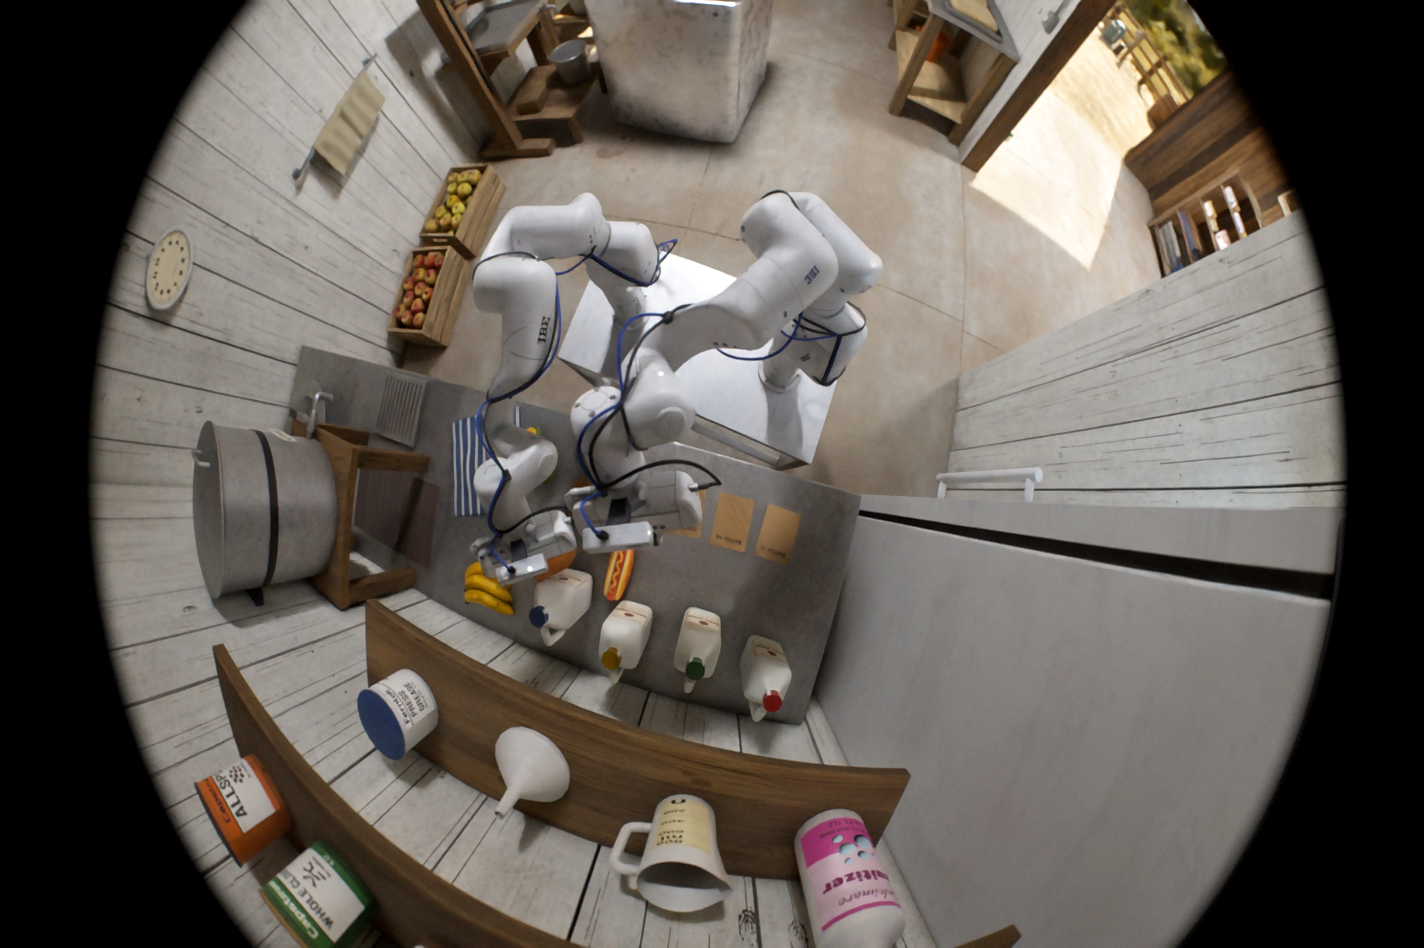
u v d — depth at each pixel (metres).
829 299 0.658
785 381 1.060
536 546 0.698
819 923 0.273
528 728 0.449
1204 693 0.108
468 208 1.565
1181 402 0.481
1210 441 0.376
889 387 1.772
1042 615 0.393
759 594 0.987
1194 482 0.426
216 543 0.287
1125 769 0.171
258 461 0.419
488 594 0.935
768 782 0.448
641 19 1.047
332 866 0.109
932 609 0.683
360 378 1.003
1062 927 0.118
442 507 0.991
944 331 1.784
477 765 0.445
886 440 1.764
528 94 1.506
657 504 0.554
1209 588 0.139
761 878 0.444
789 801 0.447
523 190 1.805
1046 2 0.571
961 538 0.646
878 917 0.245
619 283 0.855
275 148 0.464
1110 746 0.206
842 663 1.045
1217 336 0.329
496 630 0.981
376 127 0.960
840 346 0.718
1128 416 0.689
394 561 0.985
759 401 1.118
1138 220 1.850
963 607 0.585
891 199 1.808
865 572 1.066
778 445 1.114
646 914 0.338
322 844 0.122
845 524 0.994
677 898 0.332
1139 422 0.642
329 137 0.690
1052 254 1.811
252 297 0.658
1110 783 0.182
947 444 1.765
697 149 1.812
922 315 1.786
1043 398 1.110
